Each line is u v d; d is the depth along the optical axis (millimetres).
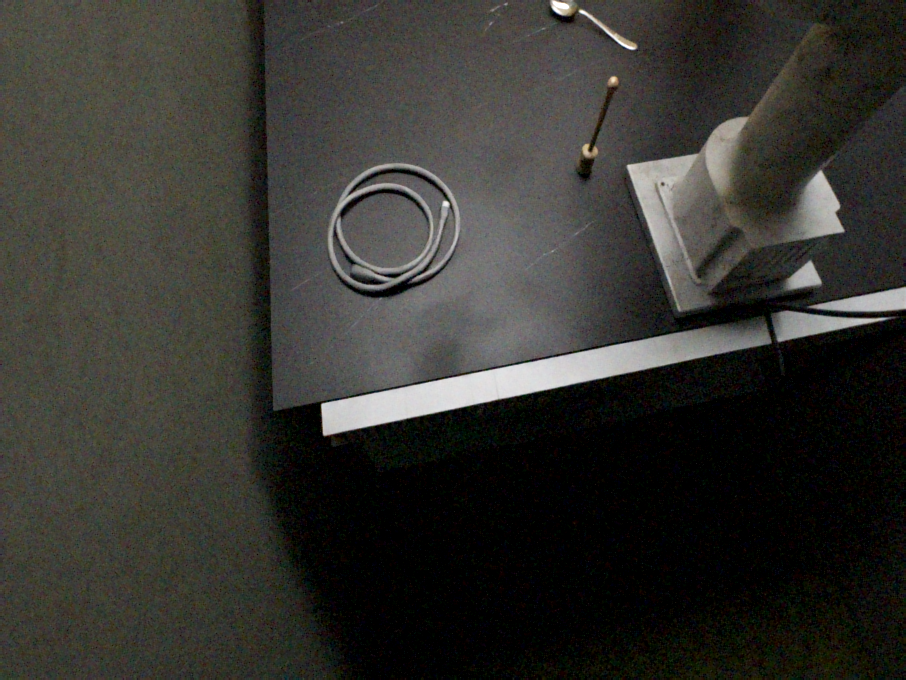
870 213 550
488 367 471
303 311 488
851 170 573
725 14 670
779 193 426
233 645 403
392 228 527
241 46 687
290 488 634
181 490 352
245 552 455
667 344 488
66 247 263
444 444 1043
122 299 310
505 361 474
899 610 1015
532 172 560
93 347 275
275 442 595
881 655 1072
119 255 313
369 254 514
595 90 610
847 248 532
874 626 1079
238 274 542
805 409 1190
